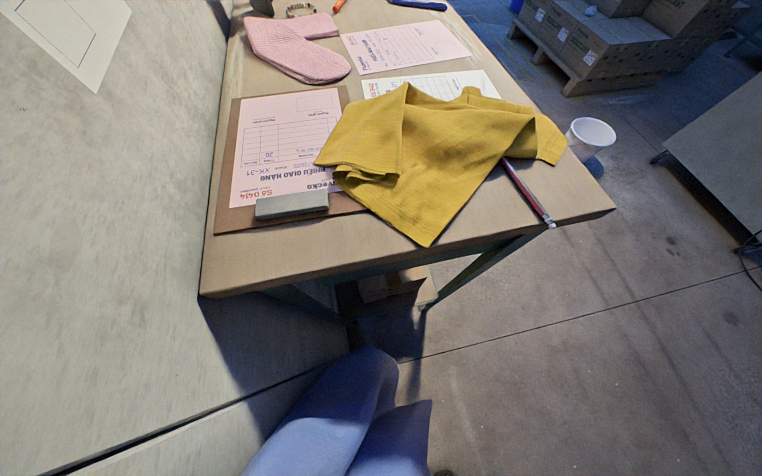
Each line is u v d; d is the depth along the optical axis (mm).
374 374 432
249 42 402
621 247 1318
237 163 273
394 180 260
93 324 128
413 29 415
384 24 427
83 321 124
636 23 1703
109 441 123
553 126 300
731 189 1245
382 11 451
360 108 304
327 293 868
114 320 140
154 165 196
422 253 240
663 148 1663
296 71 348
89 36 158
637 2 1670
